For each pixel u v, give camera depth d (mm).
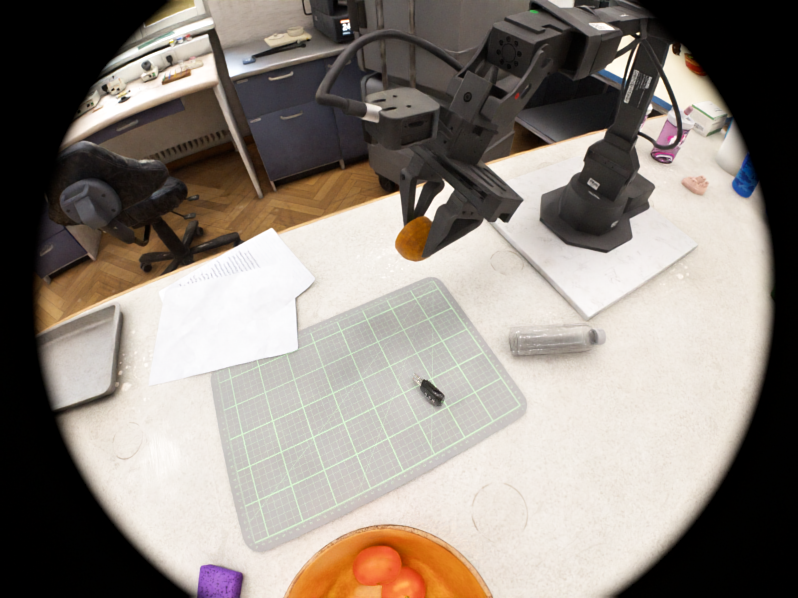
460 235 339
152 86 1554
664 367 508
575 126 2223
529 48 229
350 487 425
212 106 2072
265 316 594
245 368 532
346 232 722
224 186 2295
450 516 403
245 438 465
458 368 522
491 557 372
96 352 556
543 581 350
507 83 1531
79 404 488
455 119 263
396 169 1848
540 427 466
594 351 533
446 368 523
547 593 340
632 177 566
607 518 387
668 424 453
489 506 408
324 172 2335
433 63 1265
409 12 1102
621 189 592
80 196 912
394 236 710
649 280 617
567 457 438
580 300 577
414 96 239
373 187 2208
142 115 1482
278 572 365
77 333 582
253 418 483
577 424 465
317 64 1730
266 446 458
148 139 2011
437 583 347
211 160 2529
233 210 2123
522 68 245
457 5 1032
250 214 2089
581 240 653
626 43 1930
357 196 2155
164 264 1857
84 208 972
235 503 412
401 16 1210
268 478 432
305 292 627
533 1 250
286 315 594
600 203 612
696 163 874
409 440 460
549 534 383
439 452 449
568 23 235
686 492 390
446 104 1380
